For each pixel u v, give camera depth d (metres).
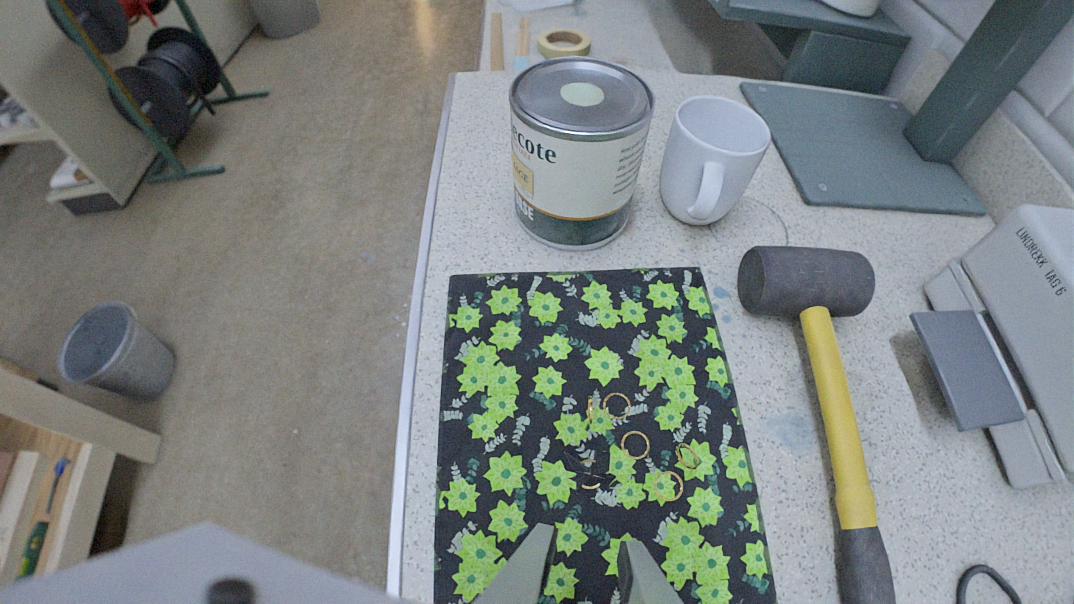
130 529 0.984
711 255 0.371
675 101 0.494
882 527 0.253
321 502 1.069
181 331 1.321
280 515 1.044
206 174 1.729
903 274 0.367
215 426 1.159
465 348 0.319
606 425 0.291
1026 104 0.365
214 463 1.102
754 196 0.412
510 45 0.866
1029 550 0.236
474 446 0.283
